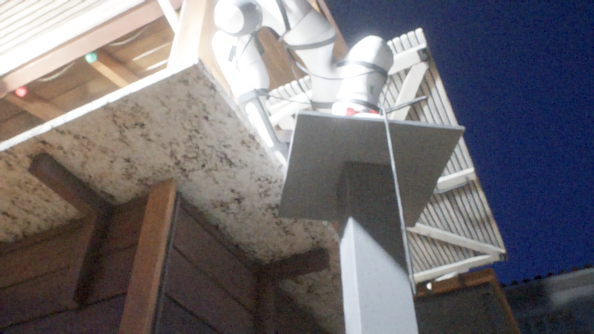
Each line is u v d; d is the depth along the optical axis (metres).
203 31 1.845
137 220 1.359
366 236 1.023
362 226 1.038
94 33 2.287
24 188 1.398
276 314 1.699
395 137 1.093
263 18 1.358
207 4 1.947
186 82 1.135
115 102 1.177
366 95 1.287
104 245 1.361
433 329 1.289
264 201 1.440
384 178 1.127
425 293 1.196
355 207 1.066
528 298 11.292
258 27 1.350
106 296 1.244
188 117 1.210
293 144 1.109
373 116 1.130
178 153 1.299
